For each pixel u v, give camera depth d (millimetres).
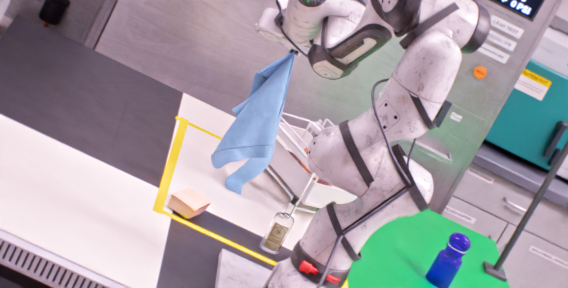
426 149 4407
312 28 3401
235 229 3472
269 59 4413
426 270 3828
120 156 3541
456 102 4441
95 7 5721
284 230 3425
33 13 5730
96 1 5714
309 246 3072
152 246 3172
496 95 4434
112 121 3723
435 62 2929
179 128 3907
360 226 3040
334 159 2998
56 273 2914
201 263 3212
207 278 3158
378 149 2995
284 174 3820
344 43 3247
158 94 4072
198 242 3305
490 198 5217
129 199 3338
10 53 3815
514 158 5304
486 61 4403
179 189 3530
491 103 4441
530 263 5289
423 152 4410
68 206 3153
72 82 3839
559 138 5186
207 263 3227
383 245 3843
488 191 5209
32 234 2956
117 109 3817
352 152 2989
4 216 2969
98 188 3311
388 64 4416
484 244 4240
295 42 3503
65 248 2969
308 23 3362
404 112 2959
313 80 4431
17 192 3096
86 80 3902
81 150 3461
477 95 4434
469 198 5217
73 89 3796
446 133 4470
